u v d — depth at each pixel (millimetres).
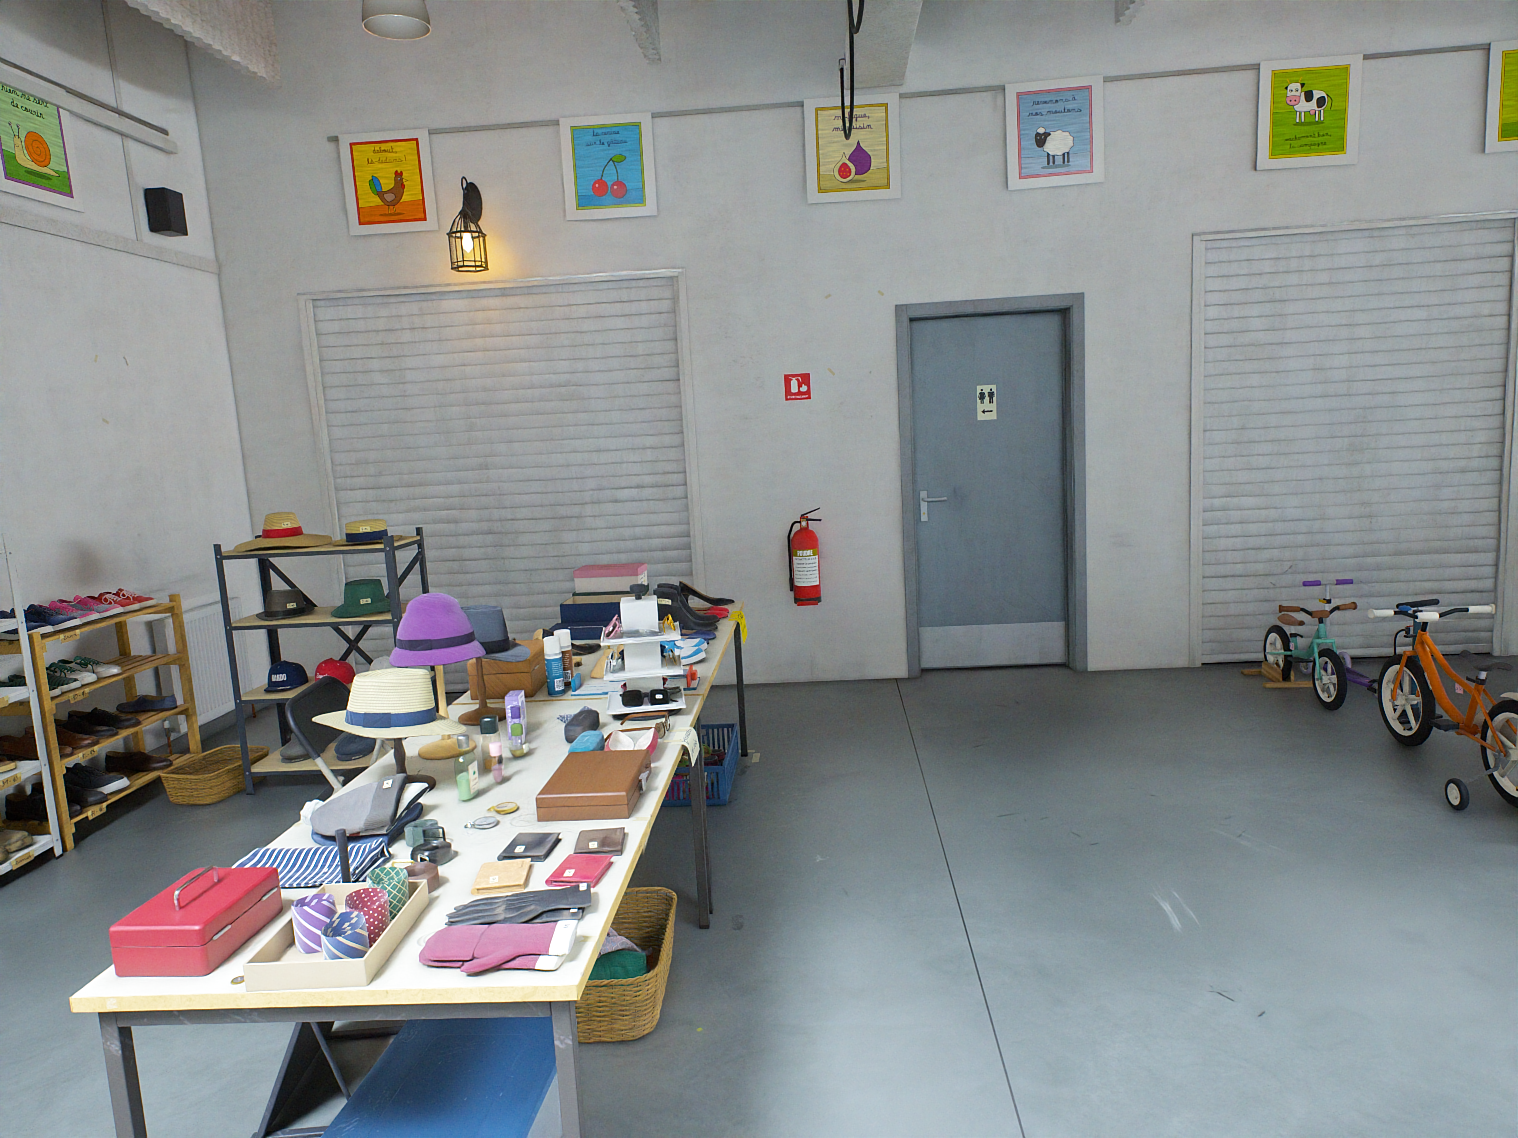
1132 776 4241
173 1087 2536
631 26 4761
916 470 5987
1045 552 6013
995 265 5641
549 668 3171
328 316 5940
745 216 5682
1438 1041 2441
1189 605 5854
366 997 1547
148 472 5224
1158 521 5794
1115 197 5551
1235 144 5476
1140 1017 2590
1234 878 3303
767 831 3881
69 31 4837
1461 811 3729
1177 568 5827
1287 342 5652
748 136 5619
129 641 5026
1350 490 5749
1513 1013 2535
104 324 4961
